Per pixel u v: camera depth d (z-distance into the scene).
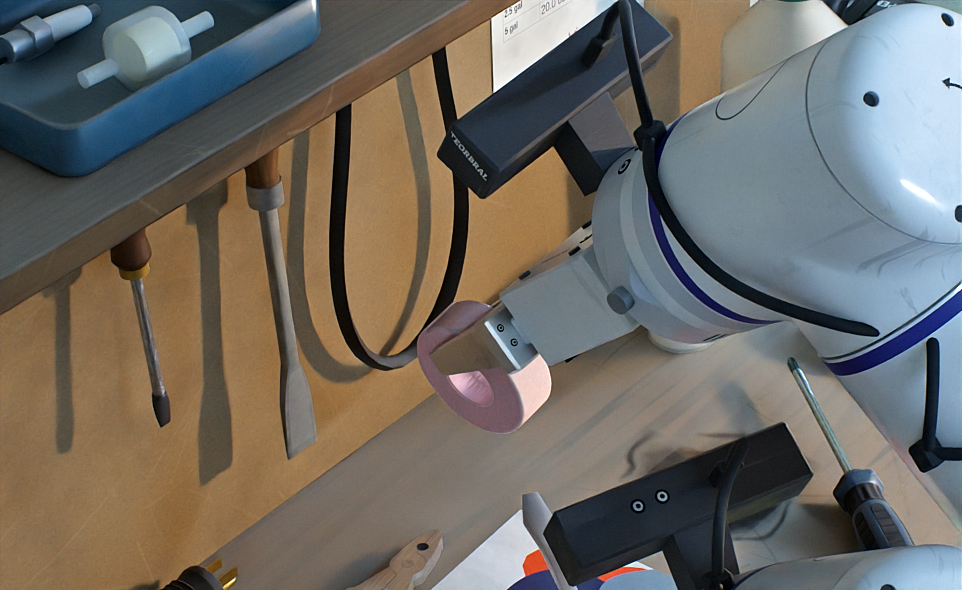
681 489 1.214
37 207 1.116
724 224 1.083
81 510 1.461
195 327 1.480
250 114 1.173
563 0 1.643
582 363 1.717
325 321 1.573
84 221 1.106
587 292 1.201
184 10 1.245
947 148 1.026
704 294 1.120
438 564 1.559
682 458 1.634
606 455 1.638
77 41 1.224
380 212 1.576
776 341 1.730
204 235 1.457
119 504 1.485
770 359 1.715
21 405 1.391
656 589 1.536
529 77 1.176
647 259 1.132
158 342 1.460
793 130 1.038
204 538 1.558
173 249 1.441
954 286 1.063
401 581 1.531
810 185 1.035
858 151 1.011
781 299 1.094
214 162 1.151
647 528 1.202
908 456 1.103
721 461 1.204
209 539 1.562
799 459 1.231
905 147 1.015
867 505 1.553
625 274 1.143
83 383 1.424
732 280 1.081
